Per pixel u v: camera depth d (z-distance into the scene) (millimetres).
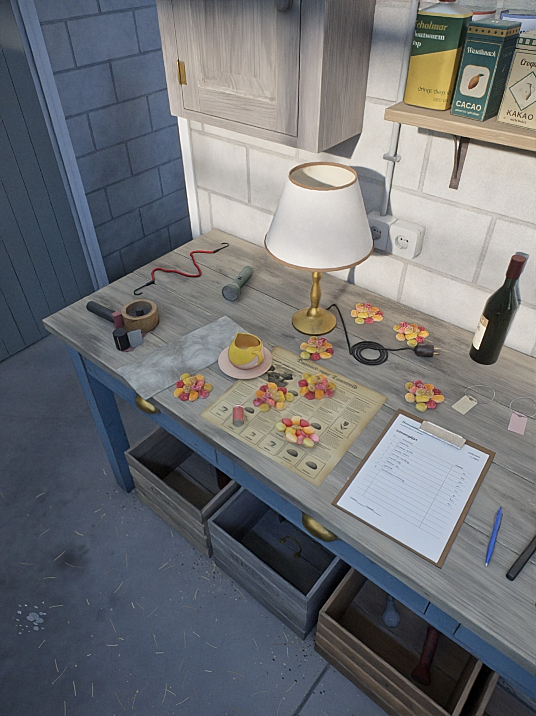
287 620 1611
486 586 884
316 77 1100
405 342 1385
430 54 929
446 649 1579
